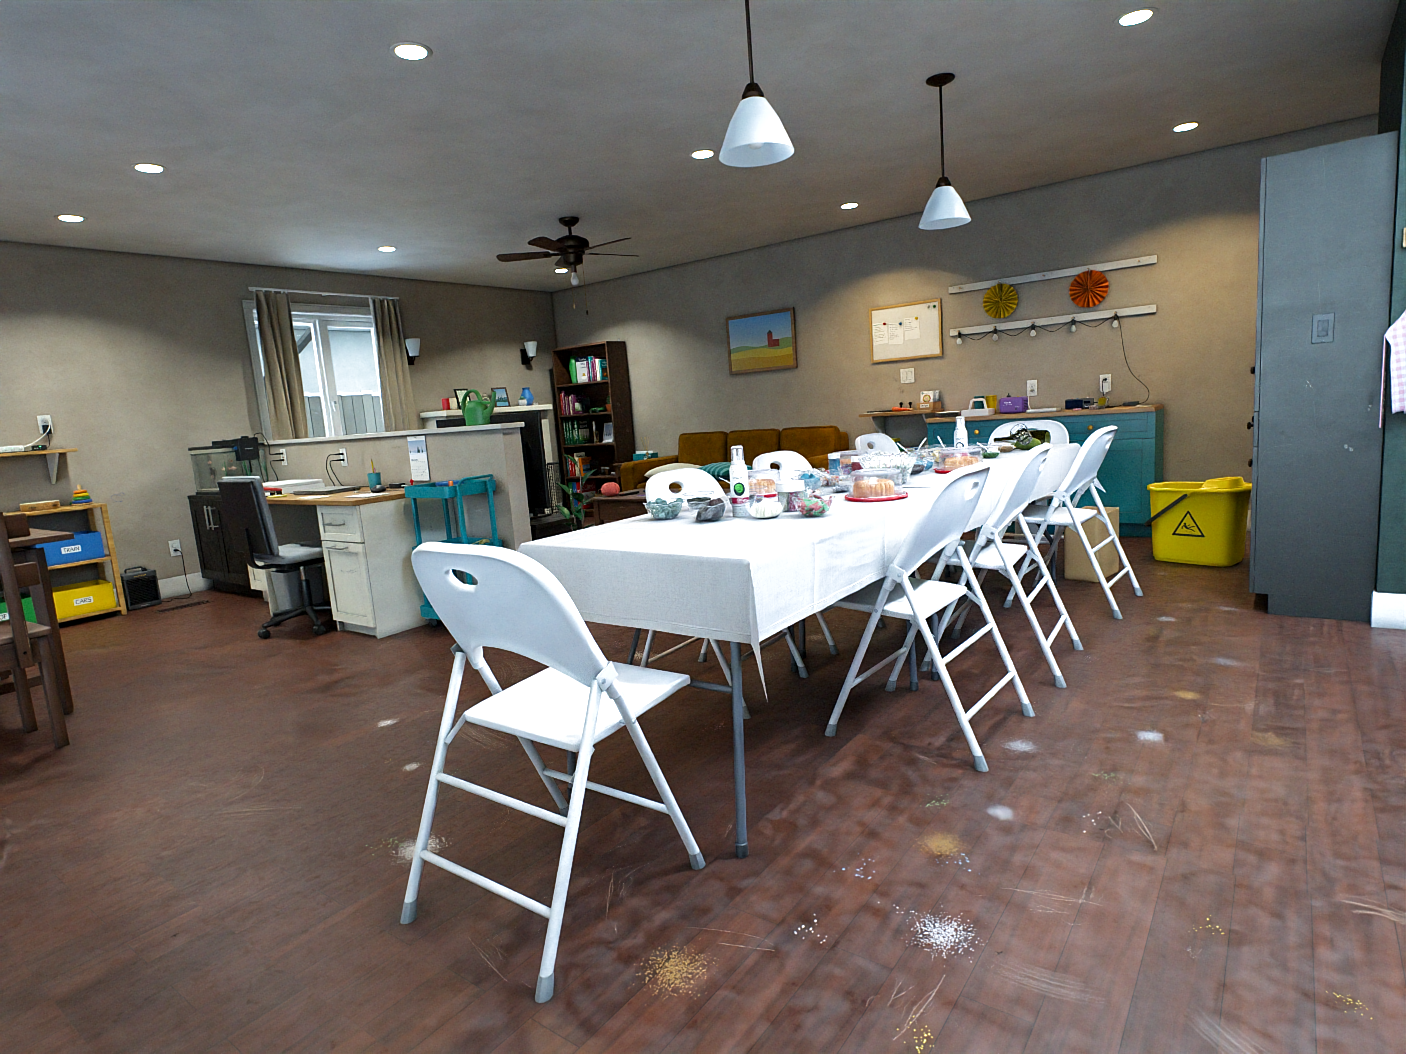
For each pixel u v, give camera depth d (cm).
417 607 432.3
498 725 173.4
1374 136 297.4
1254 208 488.7
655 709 286.9
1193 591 385.8
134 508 554.3
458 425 492.0
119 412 545.6
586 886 182.3
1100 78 364.3
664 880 182.3
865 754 238.2
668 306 768.8
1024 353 582.1
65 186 403.0
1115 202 532.2
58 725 293.6
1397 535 307.6
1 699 359.1
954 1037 132.0
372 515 409.5
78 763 277.8
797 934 160.4
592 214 540.4
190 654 411.6
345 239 557.2
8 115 314.8
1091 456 355.5
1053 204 554.6
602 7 266.5
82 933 179.1
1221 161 494.6
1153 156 502.9
